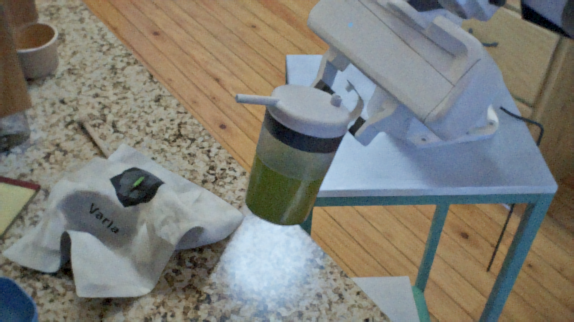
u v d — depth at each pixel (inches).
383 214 85.08
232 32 117.75
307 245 34.22
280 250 33.91
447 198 39.48
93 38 48.61
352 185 38.72
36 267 32.00
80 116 40.40
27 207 35.62
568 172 91.92
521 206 87.00
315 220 83.93
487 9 20.46
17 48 45.78
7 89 12.05
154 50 112.46
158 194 32.46
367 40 21.83
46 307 30.86
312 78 46.85
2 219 34.52
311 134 20.43
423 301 67.91
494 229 83.74
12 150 39.04
